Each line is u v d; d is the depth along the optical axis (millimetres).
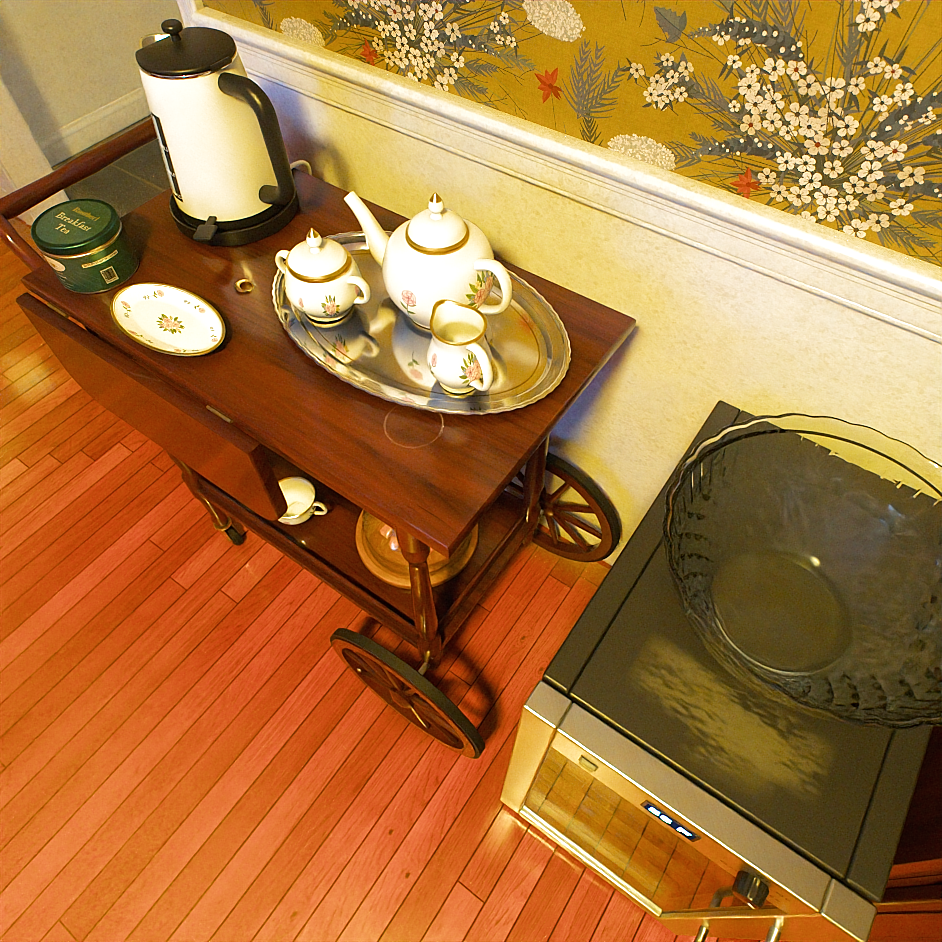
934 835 626
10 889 1131
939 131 602
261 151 879
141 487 1595
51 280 888
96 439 1678
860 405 844
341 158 1097
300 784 1223
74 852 1162
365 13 875
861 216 690
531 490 1176
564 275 986
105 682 1330
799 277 763
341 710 1298
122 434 1687
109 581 1456
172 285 854
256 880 1137
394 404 763
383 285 878
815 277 752
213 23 1017
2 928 1100
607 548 1325
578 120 802
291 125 1113
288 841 1171
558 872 1143
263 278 889
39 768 1240
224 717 1291
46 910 1114
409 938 1091
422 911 1112
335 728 1279
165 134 830
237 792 1216
